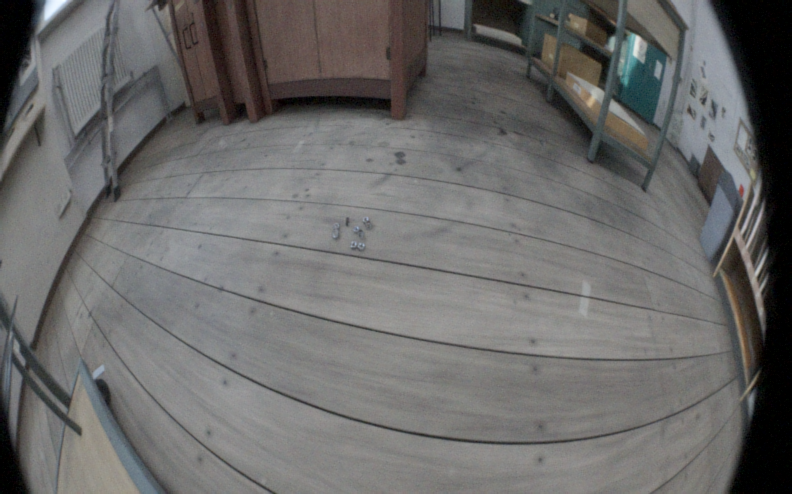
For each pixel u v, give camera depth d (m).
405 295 0.517
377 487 0.327
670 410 0.252
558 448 0.317
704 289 0.385
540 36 1.961
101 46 0.623
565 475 0.288
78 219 0.817
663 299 0.428
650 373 0.329
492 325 0.466
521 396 0.383
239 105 1.370
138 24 0.973
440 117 0.991
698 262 0.476
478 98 1.156
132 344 0.449
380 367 0.437
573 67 1.079
